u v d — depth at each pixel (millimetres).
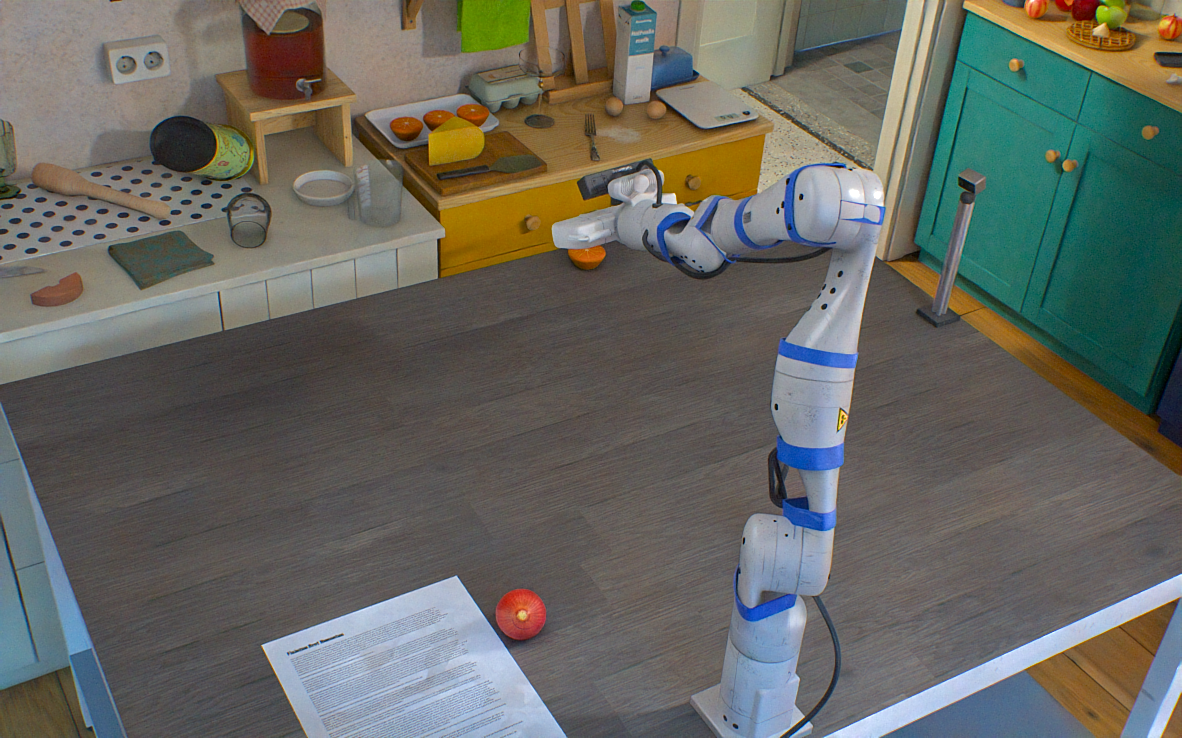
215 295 2589
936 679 1905
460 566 2034
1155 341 3726
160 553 2024
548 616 1961
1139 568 2111
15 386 2329
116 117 2874
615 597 1999
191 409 2303
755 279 2737
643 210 1941
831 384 1564
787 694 1752
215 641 1892
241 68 2959
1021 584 2068
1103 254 3807
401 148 3040
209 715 1789
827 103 5462
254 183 2874
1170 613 3240
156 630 1903
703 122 3189
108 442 2223
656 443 2295
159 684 1827
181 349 2440
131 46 2772
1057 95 3787
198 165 2735
